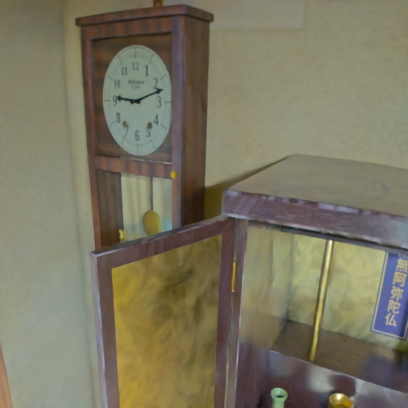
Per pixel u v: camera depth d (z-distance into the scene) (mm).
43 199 1125
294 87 820
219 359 639
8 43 918
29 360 1192
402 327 822
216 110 922
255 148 904
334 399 776
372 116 762
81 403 1455
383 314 834
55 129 1113
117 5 958
